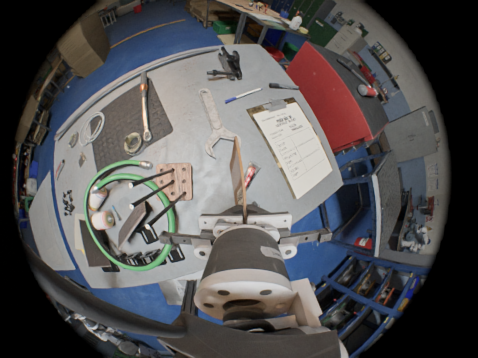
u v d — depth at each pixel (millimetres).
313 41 1886
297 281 52
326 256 1253
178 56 368
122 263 226
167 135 350
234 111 391
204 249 101
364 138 369
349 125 420
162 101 359
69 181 261
